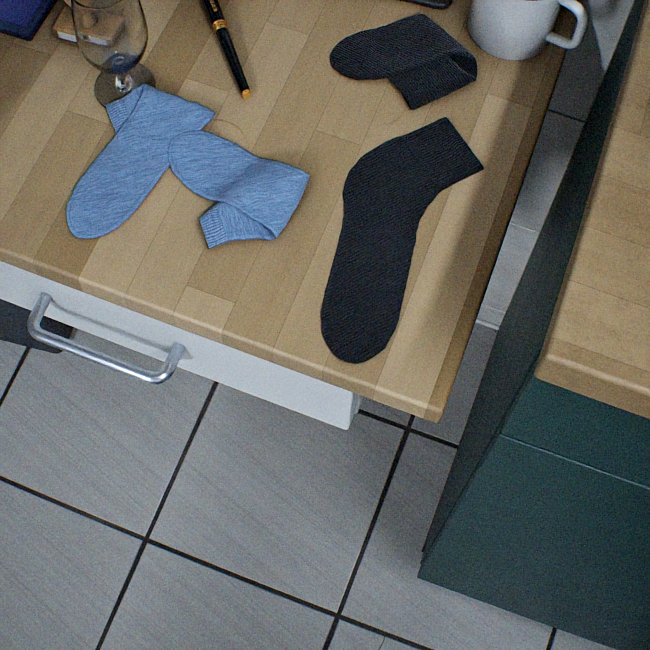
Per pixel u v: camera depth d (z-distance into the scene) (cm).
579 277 65.1
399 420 157.9
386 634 145.0
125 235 84.0
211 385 159.7
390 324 80.8
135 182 85.8
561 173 122.8
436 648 144.1
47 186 85.8
